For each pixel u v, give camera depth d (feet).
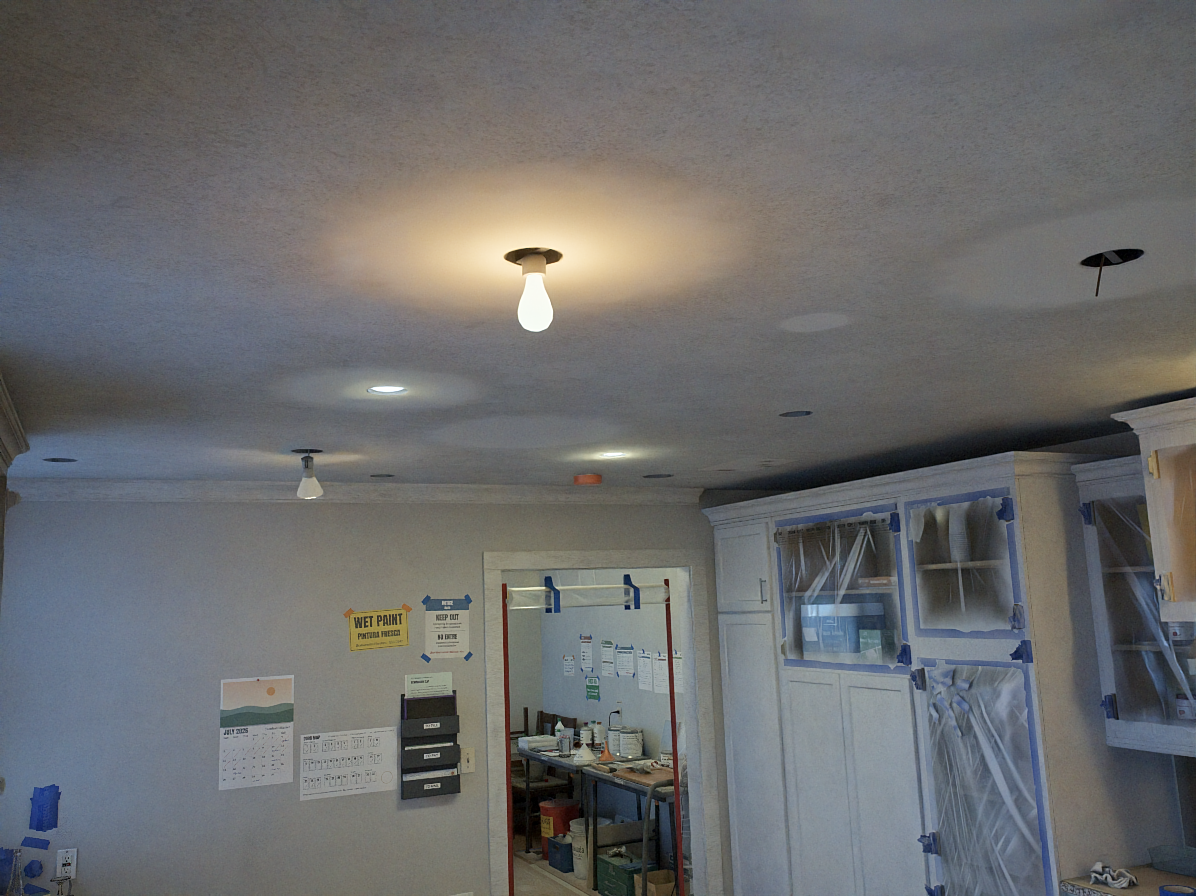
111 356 7.723
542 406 10.267
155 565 14.619
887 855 14.261
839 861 15.168
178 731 14.440
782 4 3.471
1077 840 12.028
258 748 14.834
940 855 13.492
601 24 3.544
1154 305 7.429
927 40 3.734
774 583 16.898
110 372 8.214
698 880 17.731
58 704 13.882
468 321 7.122
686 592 18.335
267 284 6.175
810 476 17.228
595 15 3.489
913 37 3.710
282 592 15.290
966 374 9.529
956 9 3.547
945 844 13.304
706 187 4.967
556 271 6.119
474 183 4.812
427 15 3.454
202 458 12.780
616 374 8.952
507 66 3.793
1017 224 5.656
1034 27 3.685
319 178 4.703
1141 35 3.780
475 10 3.435
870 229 5.632
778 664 16.743
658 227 5.465
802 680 16.046
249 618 15.043
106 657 14.198
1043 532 12.534
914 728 13.886
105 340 7.281
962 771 12.869
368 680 15.634
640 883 21.108
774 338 7.917
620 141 4.437
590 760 23.928
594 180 4.828
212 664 14.746
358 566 15.817
